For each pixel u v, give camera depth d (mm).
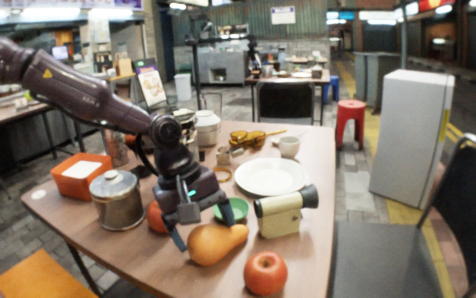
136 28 6907
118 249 385
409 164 1207
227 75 5822
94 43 5229
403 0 2194
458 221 399
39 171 2233
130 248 389
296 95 1485
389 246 553
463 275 595
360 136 2082
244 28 5888
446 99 964
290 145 649
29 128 2385
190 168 347
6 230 1294
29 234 1294
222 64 5807
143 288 318
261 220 387
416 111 1136
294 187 510
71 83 277
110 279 1018
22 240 1227
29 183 1979
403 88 1187
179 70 6669
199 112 853
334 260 569
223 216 382
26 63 248
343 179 1711
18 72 245
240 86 6015
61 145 2968
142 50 7010
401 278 430
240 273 323
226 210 362
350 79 5897
